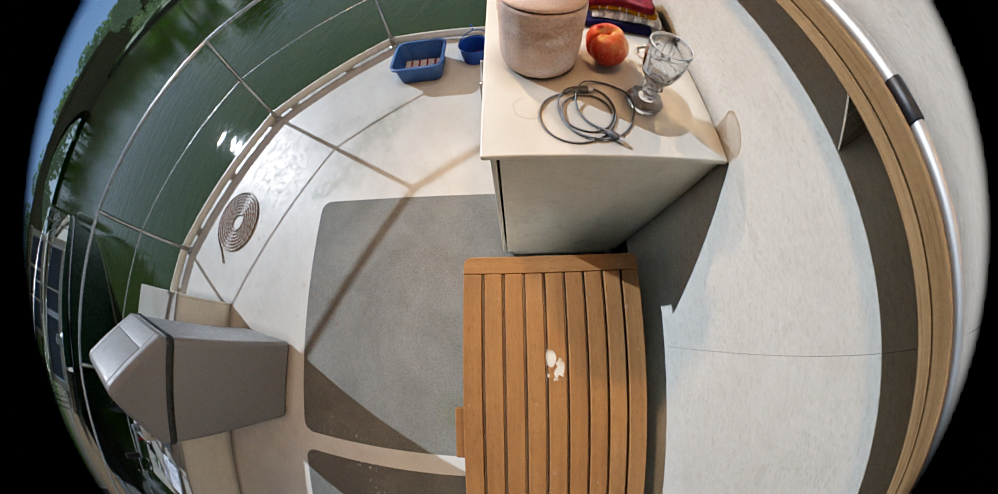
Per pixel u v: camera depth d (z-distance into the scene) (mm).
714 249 498
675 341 632
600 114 470
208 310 930
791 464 207
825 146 226
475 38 1495
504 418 604
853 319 181
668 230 690
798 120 266
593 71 509
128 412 218
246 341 791
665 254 707
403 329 1058
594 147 447
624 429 568
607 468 547
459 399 967
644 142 450
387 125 1394
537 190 592
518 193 605
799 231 286
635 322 655
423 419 940
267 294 1107
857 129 160
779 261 325
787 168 302
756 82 334
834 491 105
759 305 364
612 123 463
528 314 672
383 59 1593
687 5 460
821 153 235
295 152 1374
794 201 294
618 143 449
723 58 400
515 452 561
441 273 1130
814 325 245
